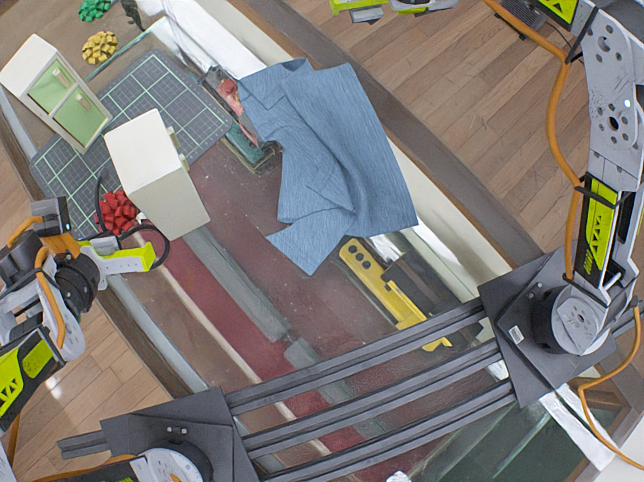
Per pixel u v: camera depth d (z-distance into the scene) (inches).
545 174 66.71
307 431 22.40
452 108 68.82
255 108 27.35
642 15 9.65
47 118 21.47
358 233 25.66
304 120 26.62
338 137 26.29
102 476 12.05
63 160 26.50
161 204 20.14
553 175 66.70
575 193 14.40
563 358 22.30
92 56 27.77
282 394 22.64
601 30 9.83
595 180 13.46
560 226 64.84
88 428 56.99
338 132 26.47
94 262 20.39
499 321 22.78
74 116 23.63
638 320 18.10
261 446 22.17
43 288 14.79
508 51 71.79
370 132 27.10
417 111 68.55
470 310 23.77
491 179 66.29
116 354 59.69
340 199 25.65
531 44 72.41
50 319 14.62
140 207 19.20
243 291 46.78
